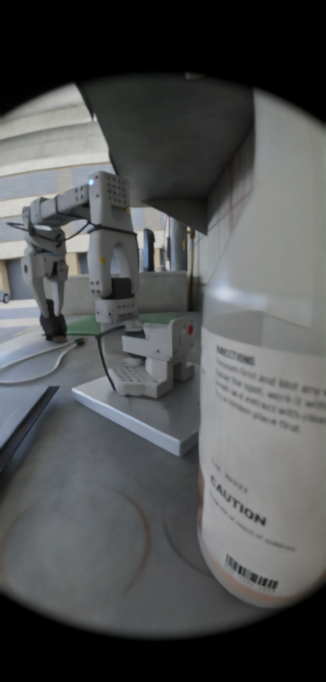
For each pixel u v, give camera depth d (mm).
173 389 290
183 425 218
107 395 281
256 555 84
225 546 96
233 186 588
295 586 80
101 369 415
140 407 252
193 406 250
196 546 128
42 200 332
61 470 190
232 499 87
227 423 84
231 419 82
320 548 72
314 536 71
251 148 448
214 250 846
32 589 103
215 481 96
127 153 533
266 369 67
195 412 238
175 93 325
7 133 4754
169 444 205
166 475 183
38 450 214
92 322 880
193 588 106
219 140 479
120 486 174
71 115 4763
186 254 1471
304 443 64
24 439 230
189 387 294
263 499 77
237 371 75
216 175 674
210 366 90
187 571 115
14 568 113
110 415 257
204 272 1051
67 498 163
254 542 83
